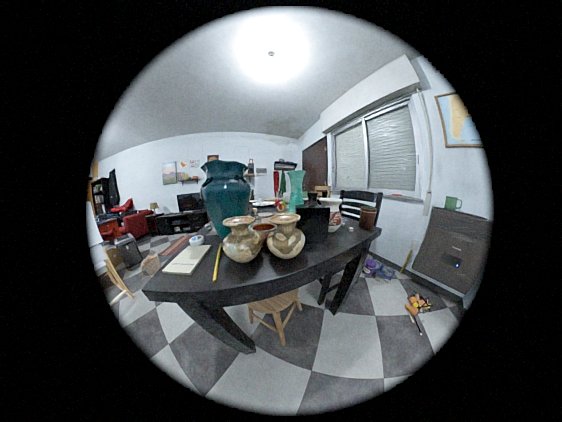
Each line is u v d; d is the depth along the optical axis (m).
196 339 0.241
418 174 0.567
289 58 0.484
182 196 1.656
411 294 0.432
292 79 0.793
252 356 0.253
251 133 2.202
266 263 0.202
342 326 0.419
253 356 0.254
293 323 0.485
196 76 0.417
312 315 0.538
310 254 0.234
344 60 0.416
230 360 0.200
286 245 0.180
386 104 0.590
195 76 0.410
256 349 0.298
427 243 0.439
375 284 0.692
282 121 1.835
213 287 0.123
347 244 0.266
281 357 0.266
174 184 1.655
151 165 1.217
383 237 0.973
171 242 1.278
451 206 0.265
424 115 0.296
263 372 0.174
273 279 0.161
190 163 1.745
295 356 0.272
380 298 0.537
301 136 2.513
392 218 0.866
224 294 0.126
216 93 0.805
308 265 0.196
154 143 1.110
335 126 1.357
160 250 0.969
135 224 0.874
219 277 0.147
